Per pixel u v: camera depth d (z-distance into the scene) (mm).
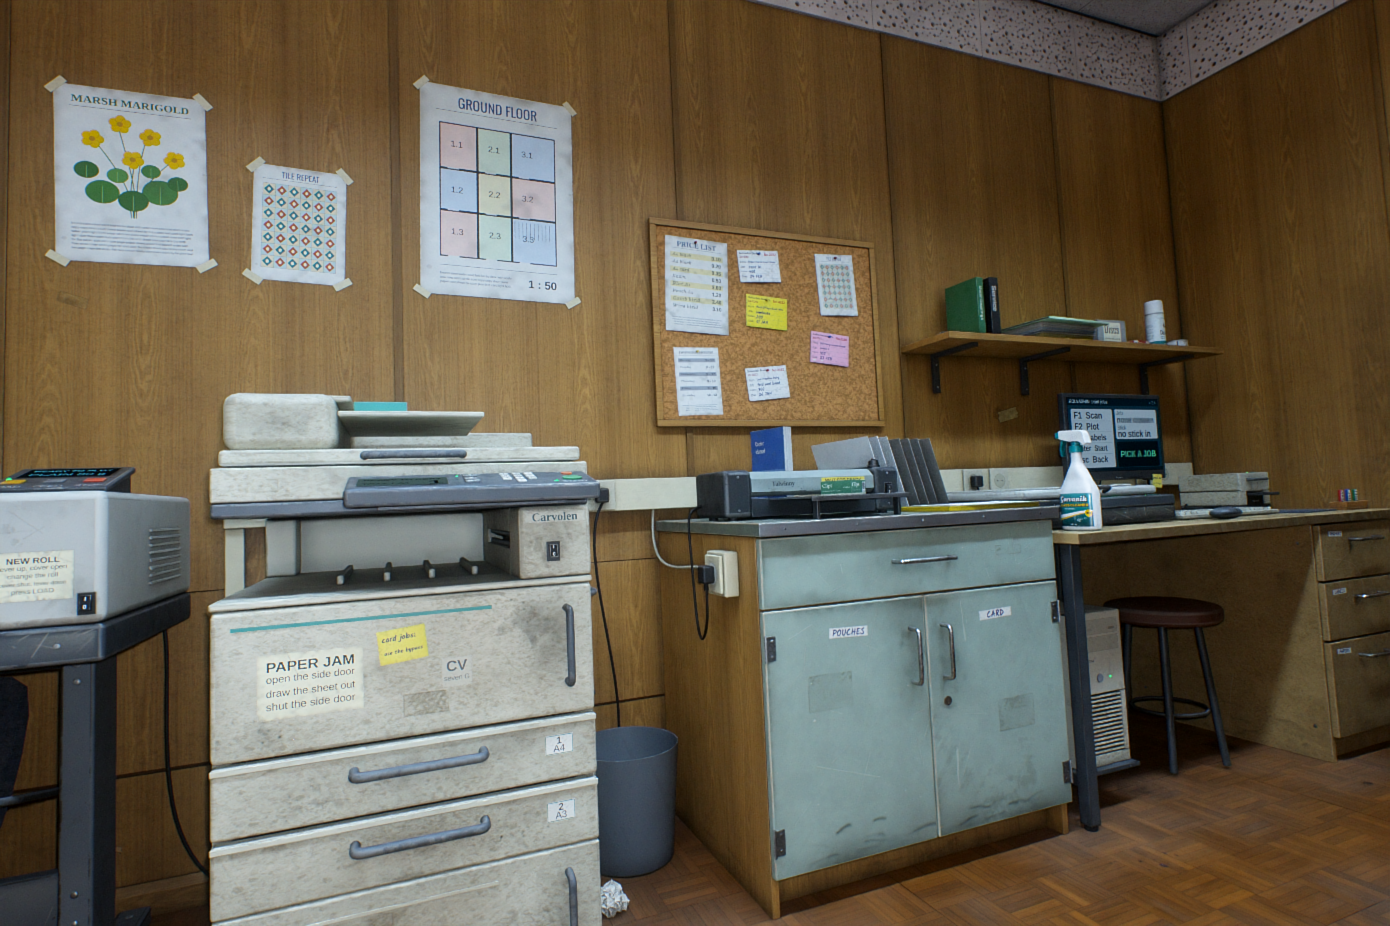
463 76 2045
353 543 1740
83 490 1174
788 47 2469
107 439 1672
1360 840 1724
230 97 1820
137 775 1648
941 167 2685
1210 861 1659
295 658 1147
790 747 1524
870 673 1613
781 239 2383
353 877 1155
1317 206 2658
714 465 2247
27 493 1129
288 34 1881
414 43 2001
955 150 2717
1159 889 1553
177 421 1726
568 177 2137
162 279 1736
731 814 1684
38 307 1642
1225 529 2035
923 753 1650
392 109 1961
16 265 1633
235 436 1191
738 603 1631
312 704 1151
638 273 2199
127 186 1722
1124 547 2797
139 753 1651
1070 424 2610
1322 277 2647
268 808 1119
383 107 1956
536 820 1267
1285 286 2758
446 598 1239
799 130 2460
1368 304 2523
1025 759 1761
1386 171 2468
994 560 1771
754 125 2394
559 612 1309
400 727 1197
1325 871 1596
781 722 1521
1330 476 2634
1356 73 2544
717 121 2343
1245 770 2167
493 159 2057
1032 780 1764
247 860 1103
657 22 2288
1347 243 2576
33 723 1584
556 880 1272
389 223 1940
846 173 2521
